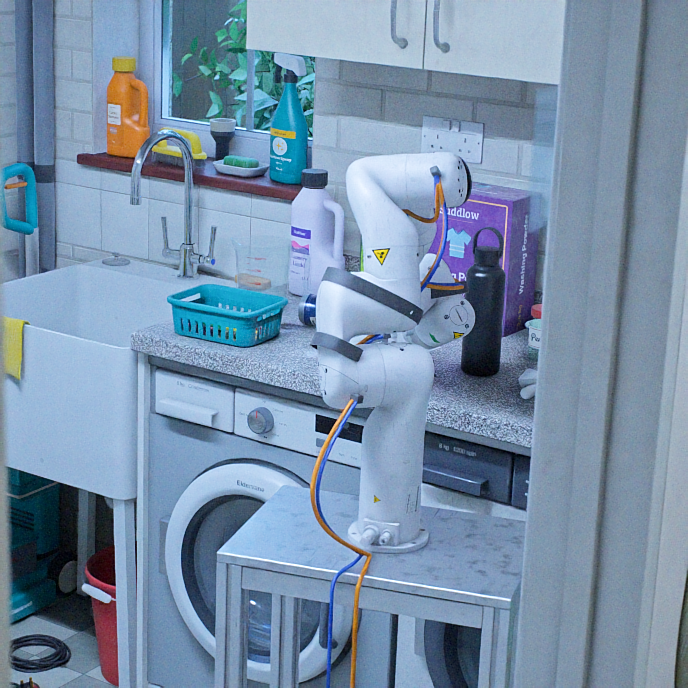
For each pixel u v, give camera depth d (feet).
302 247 11.783
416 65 10.375
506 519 8.800
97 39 13.186
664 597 5.315
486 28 10.049
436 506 10.003
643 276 4.910
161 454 11.111
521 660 5.469
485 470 9.729
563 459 5.195
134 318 12.919
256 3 10.948
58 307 12.961
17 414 11.670
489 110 11.305
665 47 4.721
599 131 4.889
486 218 10.958
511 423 9.384
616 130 4.816
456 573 8.106
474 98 11.358
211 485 10.718
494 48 10.048
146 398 11.045
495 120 11.295
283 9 10.839
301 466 10.466
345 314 8.017
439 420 9.648
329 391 8.072
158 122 13.696
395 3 10.203
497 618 7.909
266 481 10.474
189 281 12.721
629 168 4.837
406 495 8.291
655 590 5.232
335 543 8.404
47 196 13.545
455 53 10.204
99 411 11.202
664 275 4.873
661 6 4.702
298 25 10.801
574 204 4.985
